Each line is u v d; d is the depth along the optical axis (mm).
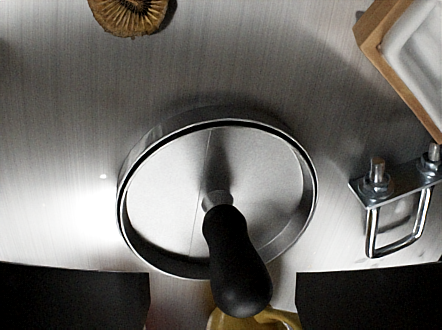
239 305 154
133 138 198
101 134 192
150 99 188
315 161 232
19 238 219
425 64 183
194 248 241
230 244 177
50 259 234
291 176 225
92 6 153
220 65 186
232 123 185
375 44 155
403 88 171
